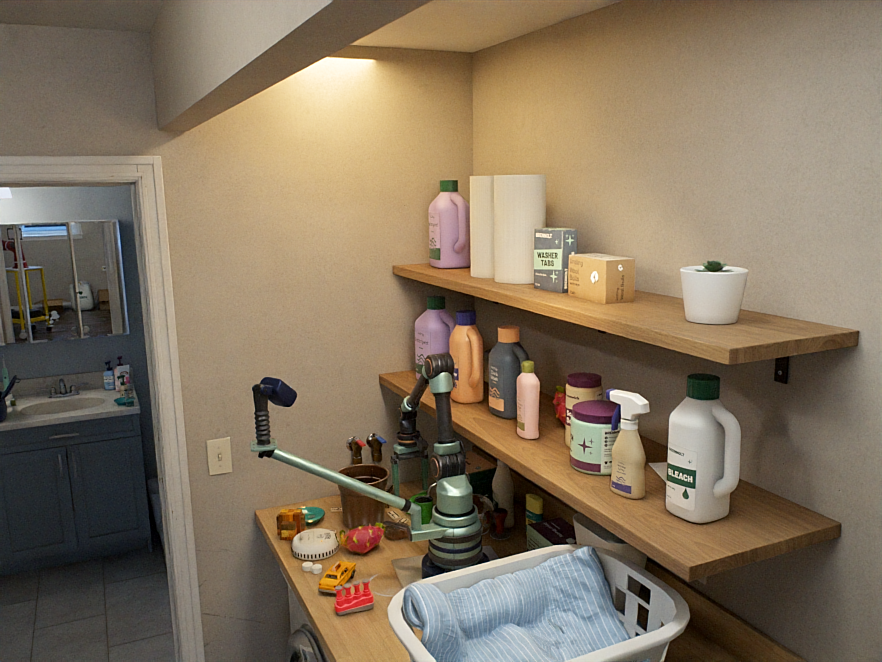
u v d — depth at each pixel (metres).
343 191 2.379
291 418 2.434
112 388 4.441
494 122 2.394
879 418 1.304
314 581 1.992
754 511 1.442
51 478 3.987
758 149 1.479
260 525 2.365
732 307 1.380
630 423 1.489
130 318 4.521
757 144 1.480
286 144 2.281
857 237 1.308
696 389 1.374
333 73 2.303
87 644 3.426
